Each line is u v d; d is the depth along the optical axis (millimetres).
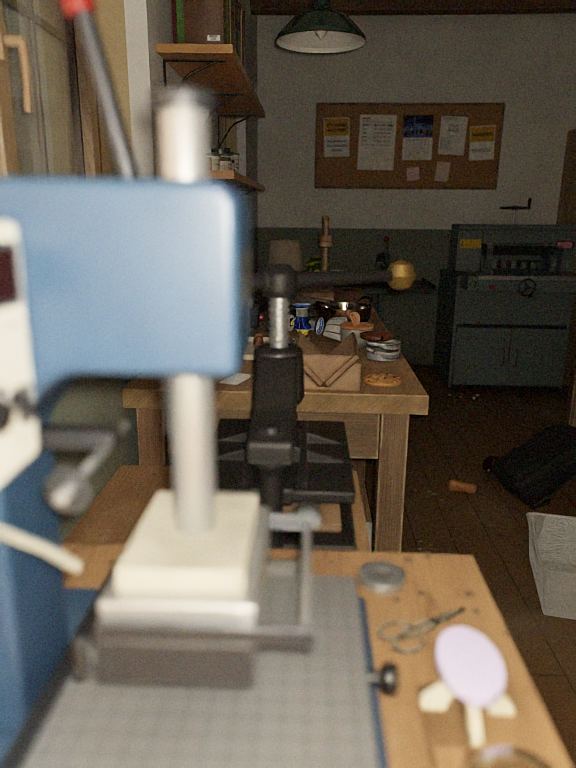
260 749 504
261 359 1153
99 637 486
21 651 547
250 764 491
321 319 2290
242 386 1613
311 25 2276
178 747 505
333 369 1588
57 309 462
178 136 464
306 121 5280
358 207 5440
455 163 5313
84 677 496
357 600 694
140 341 466
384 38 5106
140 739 513
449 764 585
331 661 601
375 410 1569
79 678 496
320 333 2299
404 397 1558
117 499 1392
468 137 5259
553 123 5223
